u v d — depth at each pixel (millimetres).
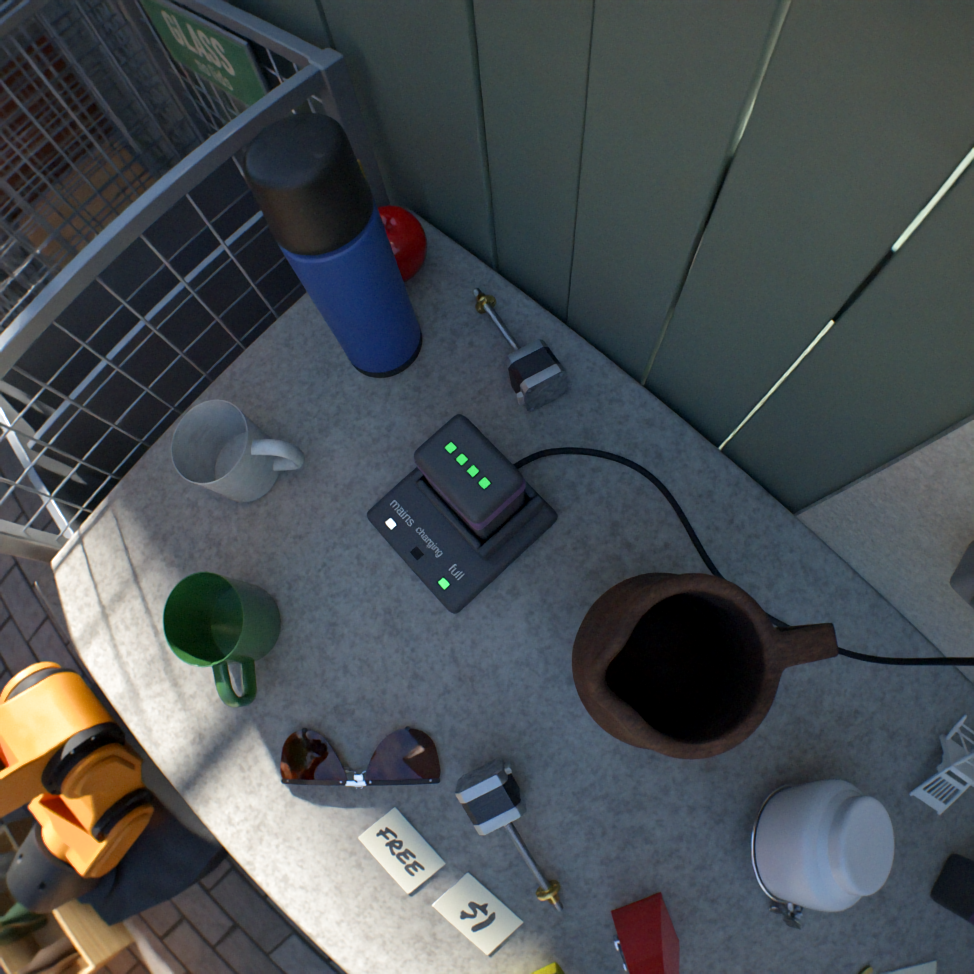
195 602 469
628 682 473
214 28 488
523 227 506
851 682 474
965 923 404
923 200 219
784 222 294
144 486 539
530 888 438
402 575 511
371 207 373
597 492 526
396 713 480
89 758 657
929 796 434
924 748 453
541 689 483
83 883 879
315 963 1076
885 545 434
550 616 499
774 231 305
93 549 523
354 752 471
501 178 465
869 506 414
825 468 438
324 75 430
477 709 479
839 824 356
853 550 480
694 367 483
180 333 745
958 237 215
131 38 704
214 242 884
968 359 258
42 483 629
